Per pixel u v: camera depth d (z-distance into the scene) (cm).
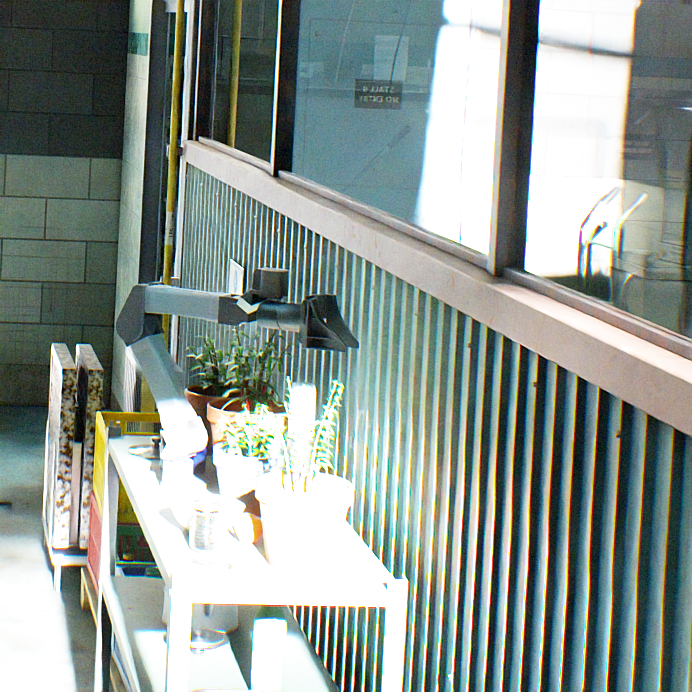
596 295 864.9
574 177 881.1
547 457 293.3
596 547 269.7
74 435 670.9
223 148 635.6
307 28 922.6
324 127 705.1
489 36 930.7
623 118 938.6
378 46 906.7
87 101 914.9
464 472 333.0
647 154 940.4
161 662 403.5
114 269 919.9
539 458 296.2
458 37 929.4
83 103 914.7
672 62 939.5
